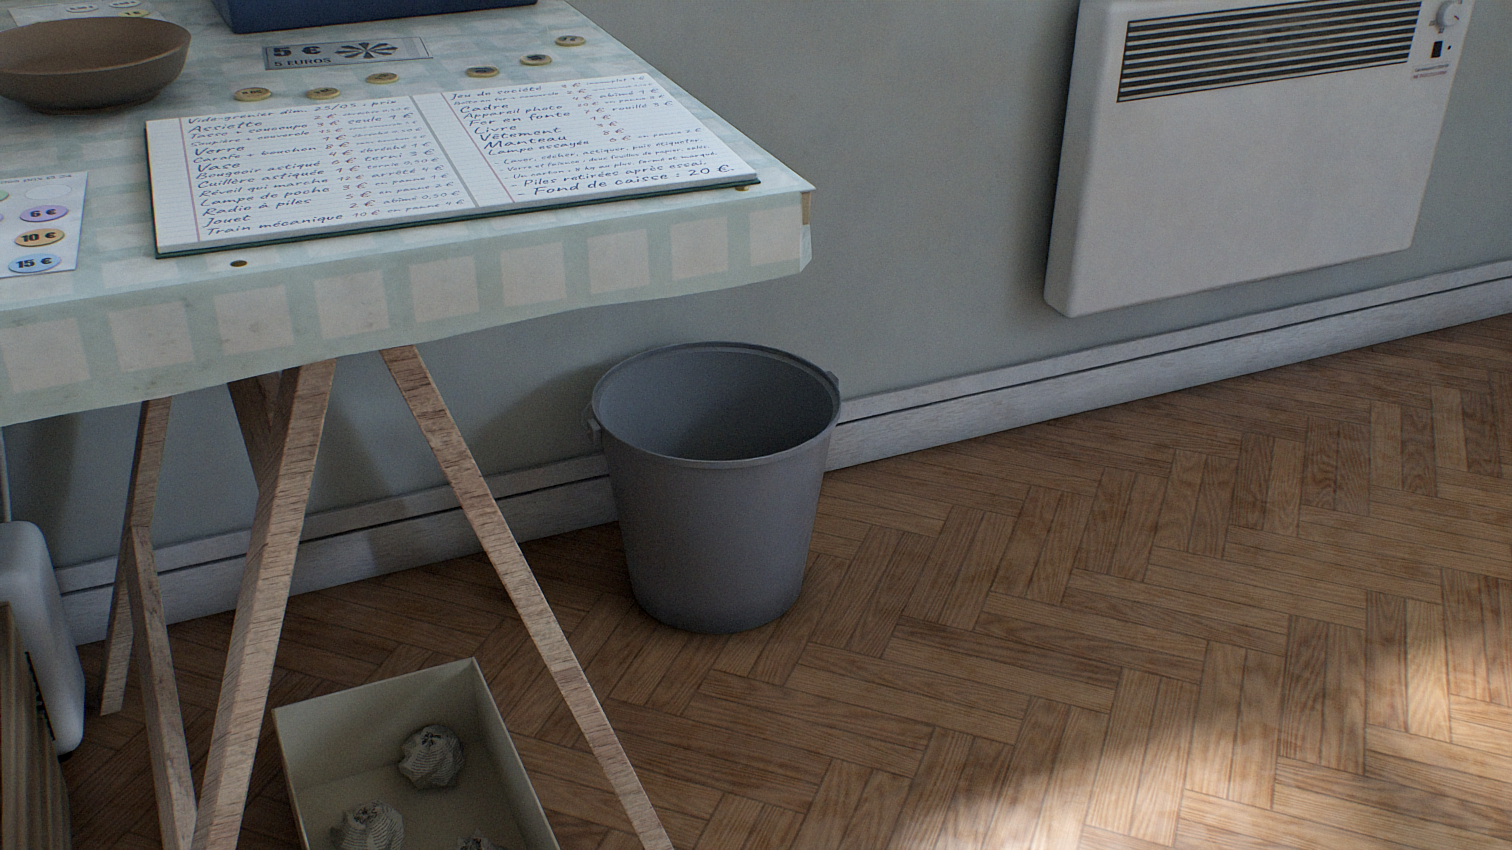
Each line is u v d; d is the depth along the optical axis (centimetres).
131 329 72.8
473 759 149.6
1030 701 159.3
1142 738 154.5
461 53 109.5
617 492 163.7
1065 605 174.5
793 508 161.2
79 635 164.3
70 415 152.8
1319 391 222.5
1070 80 182.9
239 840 139.9
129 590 143.1
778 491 157.6
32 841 116.2
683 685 160.7
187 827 111.2
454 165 86.5
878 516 190.6
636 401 173.6
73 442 154.3
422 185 83.5
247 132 91.0
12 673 125.2
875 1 169.7
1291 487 198.4
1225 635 170.0
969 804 145.6
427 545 178.2
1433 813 145.6
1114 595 176.4
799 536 165.6
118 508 159.9
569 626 169.5
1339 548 185.9
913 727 155.4
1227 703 159.6
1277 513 192.8
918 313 194.5
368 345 78.4
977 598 175.4
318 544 171.7
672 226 83.0
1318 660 166.3
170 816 113.1
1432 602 176.2
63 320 71.2
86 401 73.3
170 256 75.7
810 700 158.9
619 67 107.0
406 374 89.0
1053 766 150.6
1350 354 233.6
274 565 91.4
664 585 165.6
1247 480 199.8
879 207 183.7
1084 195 185.3
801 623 170.7
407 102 96.7
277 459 89.2
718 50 164.3
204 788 101.3
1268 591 177.6
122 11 117.9
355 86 101.9
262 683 95.1
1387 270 230.6
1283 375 226.9
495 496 178.9
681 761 150.3
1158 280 197.2
